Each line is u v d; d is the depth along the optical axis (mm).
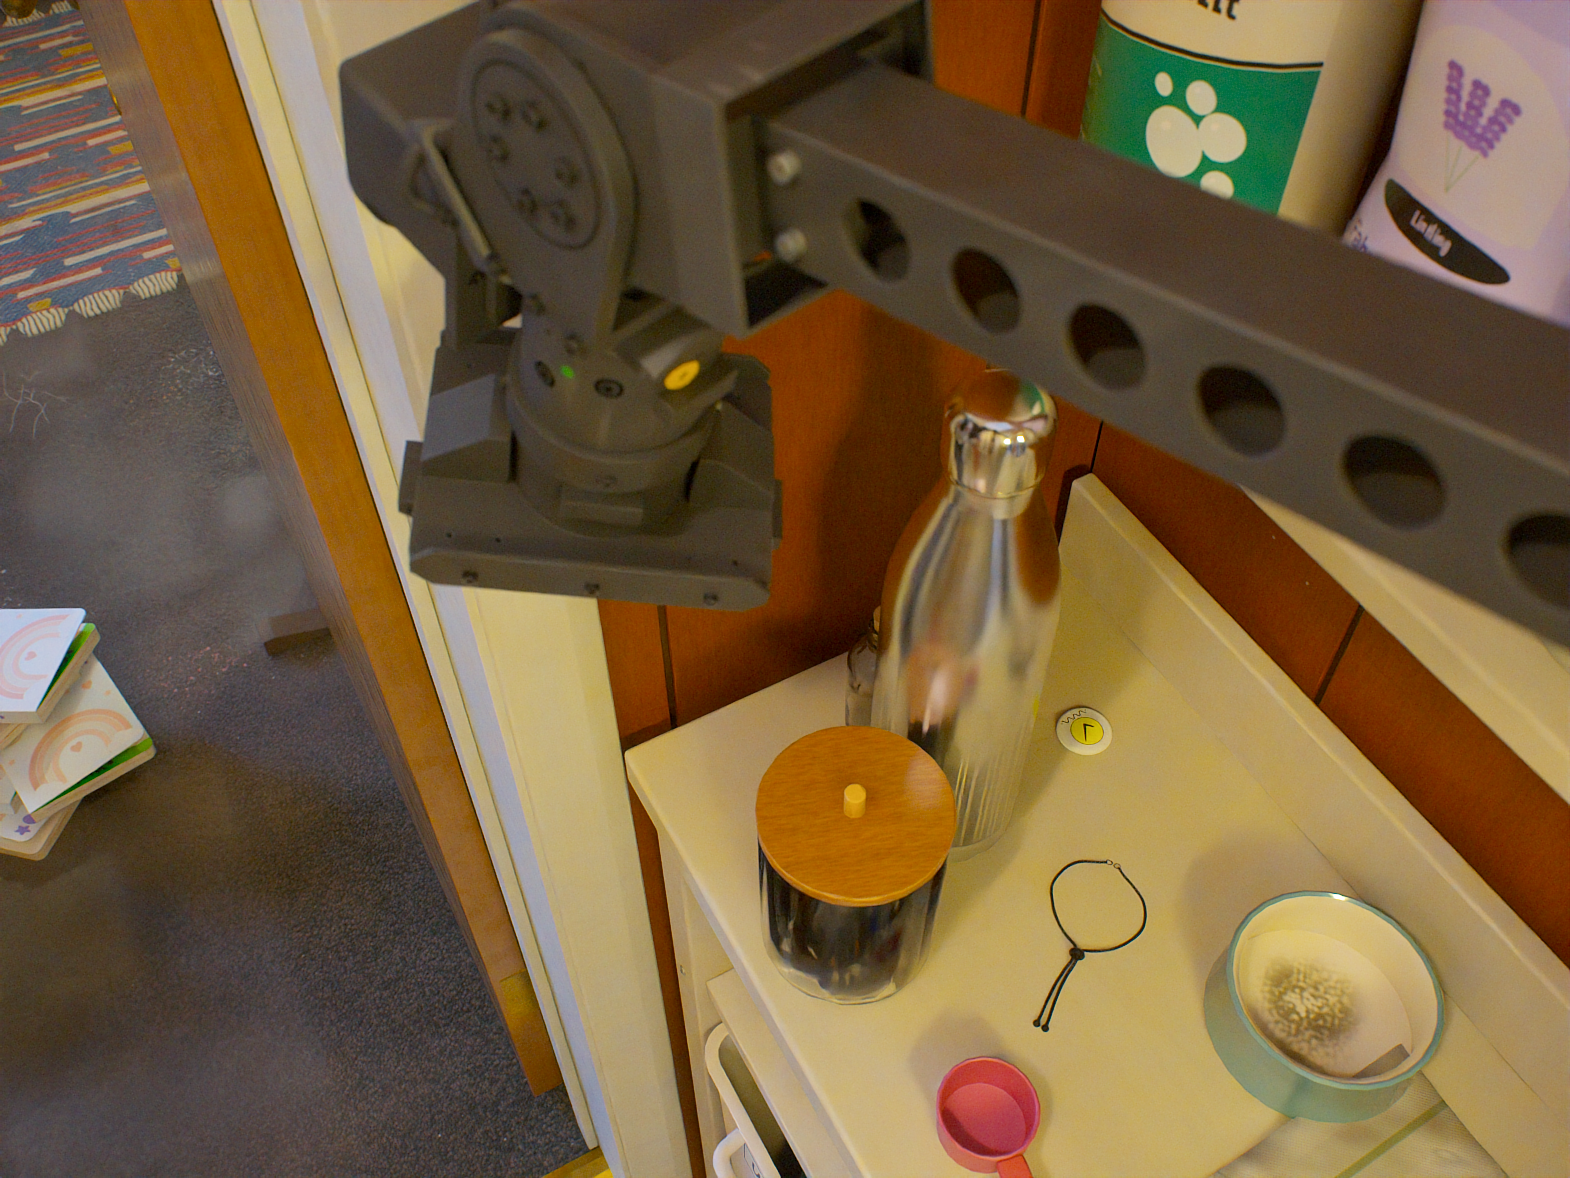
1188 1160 666
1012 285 290
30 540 2130
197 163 672
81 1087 1601
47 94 2906
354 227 540
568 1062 1372
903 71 314
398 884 1762
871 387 726
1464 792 692
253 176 690
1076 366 259
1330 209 533
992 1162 642
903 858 633
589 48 287
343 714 1925
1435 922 702
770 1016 718
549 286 342
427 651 882
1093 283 244
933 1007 714
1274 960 723
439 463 446
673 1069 1188
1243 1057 676
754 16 310
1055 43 627
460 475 452
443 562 436
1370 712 733
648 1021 1093
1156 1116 679
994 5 596
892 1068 695
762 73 273
